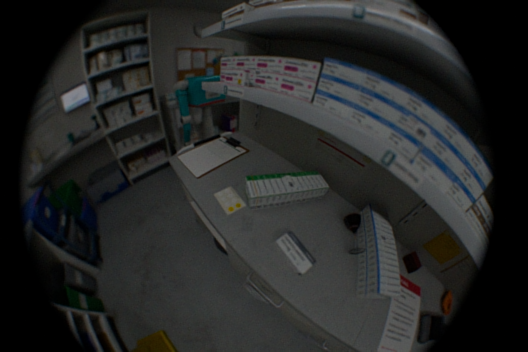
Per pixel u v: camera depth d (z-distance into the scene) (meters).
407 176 0.167
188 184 0.499
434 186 0.126
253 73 0.408
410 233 0.335
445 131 0.107
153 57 1.036
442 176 0.116
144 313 0.602
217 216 0.421
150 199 1.421
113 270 0.745
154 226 1.197
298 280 0.304
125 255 0.893
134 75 0.914
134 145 1.352
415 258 0.276
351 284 0.288
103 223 1.026
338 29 0.170
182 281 0.897
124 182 1.341
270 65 0.350
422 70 0.118
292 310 0.396
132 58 0.711
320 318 0.227
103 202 1.212
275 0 0.195
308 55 0.357
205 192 0.483
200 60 1.500
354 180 0.471
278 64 0.332
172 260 1.006
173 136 2.008
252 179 0.456
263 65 0.366
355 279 0.298
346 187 0.511
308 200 0.507
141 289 0.737
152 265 0.920
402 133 0.189
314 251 0.367
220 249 1.133
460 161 0.091
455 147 0.096
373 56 0.220
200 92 1.003
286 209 0.472
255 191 0.422
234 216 0.430
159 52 1.043
